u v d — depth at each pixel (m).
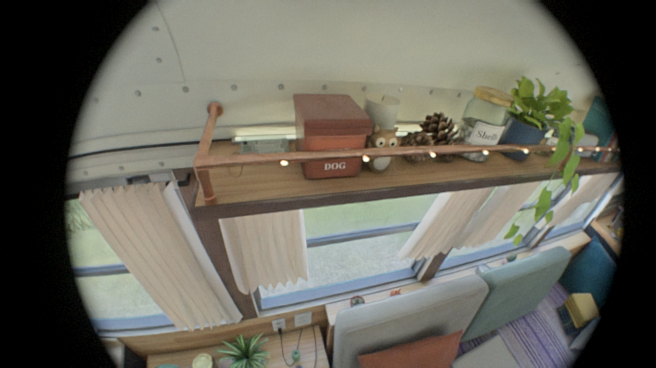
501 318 1.161
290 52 0.355
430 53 0.404
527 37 0.347
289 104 0.419
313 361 0.964
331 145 0.333
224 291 0.662
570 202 0.974
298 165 0.391
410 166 0.430
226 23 0.282
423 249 0.826
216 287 0.618
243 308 0.811
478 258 1.204
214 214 0.306
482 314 1.061
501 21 0.307
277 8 0.272
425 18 0.312
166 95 0.346
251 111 0.407
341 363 0.874
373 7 0.286
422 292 0.907
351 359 0.853
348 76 0.414
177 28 0.269
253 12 0.272
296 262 0.696
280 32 0.316
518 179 0.464
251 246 0.545
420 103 0.493
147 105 0.345
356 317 0.803
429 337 0.888
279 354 0.968
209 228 0.542
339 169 0.365
